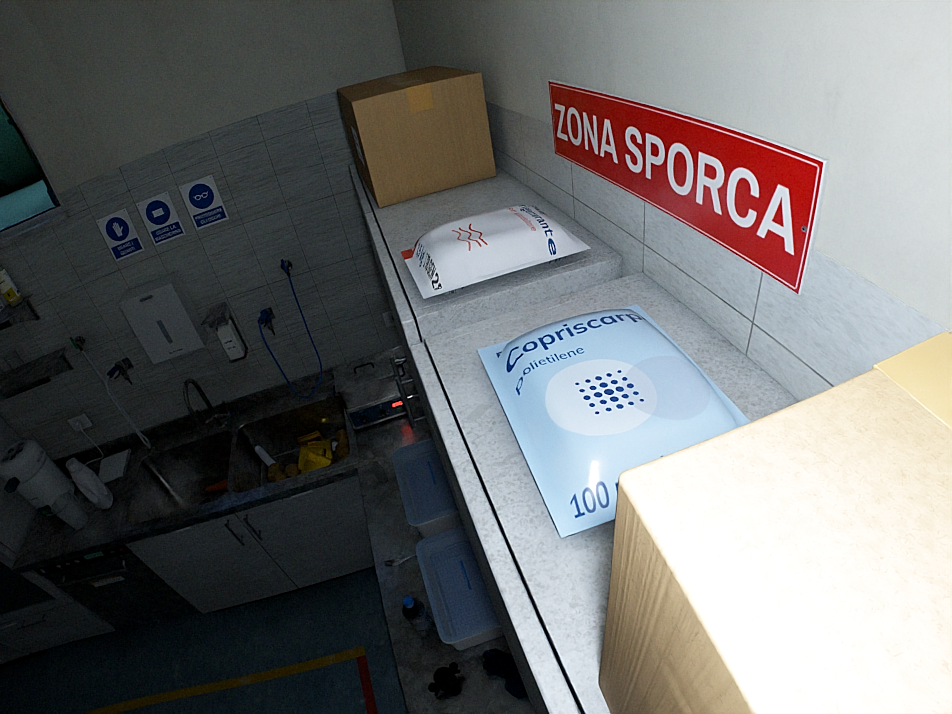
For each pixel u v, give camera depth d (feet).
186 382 6.650
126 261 5.965
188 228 6.059
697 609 0.338
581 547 1.146
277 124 5.744
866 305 1.044
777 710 0.262
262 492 6.344
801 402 0.474
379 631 7.447
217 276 6.563
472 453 1.439
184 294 6.412
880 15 0.756
